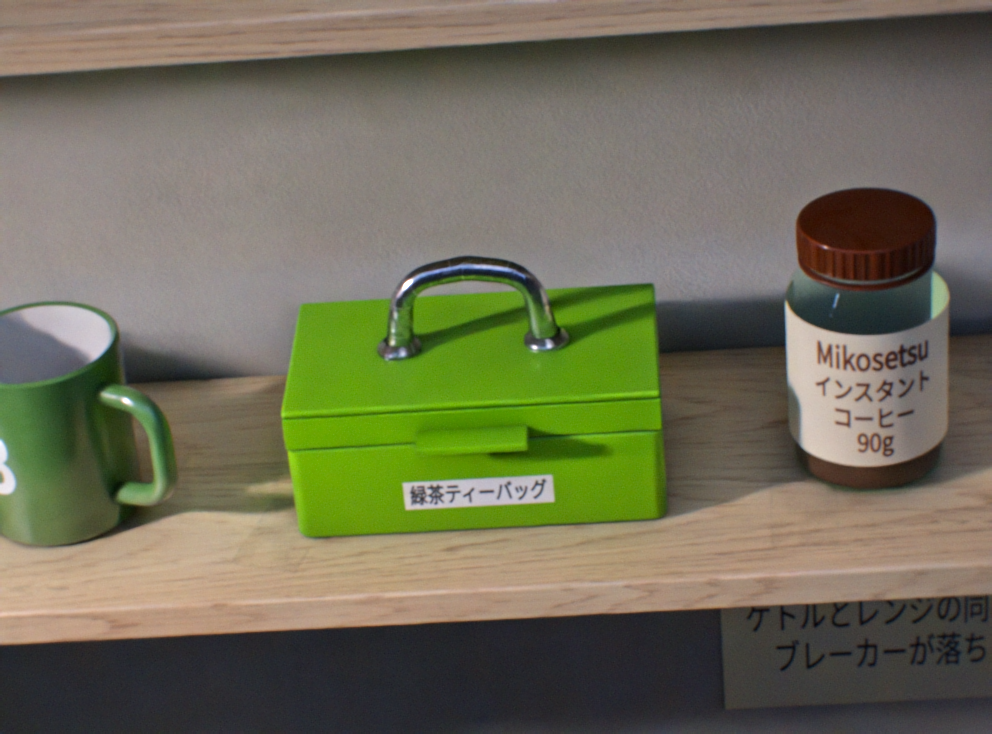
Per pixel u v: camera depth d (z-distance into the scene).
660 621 1.430
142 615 1.189
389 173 1.295
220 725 1.476
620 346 1.210
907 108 1.269
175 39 1.043
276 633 1.442
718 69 1.262
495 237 1.312
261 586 1.193
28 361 1.259
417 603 1.181
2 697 1.470
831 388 1.186
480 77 1.267
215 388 1.344
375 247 1.317
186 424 1.317
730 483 1.232
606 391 1.177
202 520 1.242
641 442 1.187
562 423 1.183
